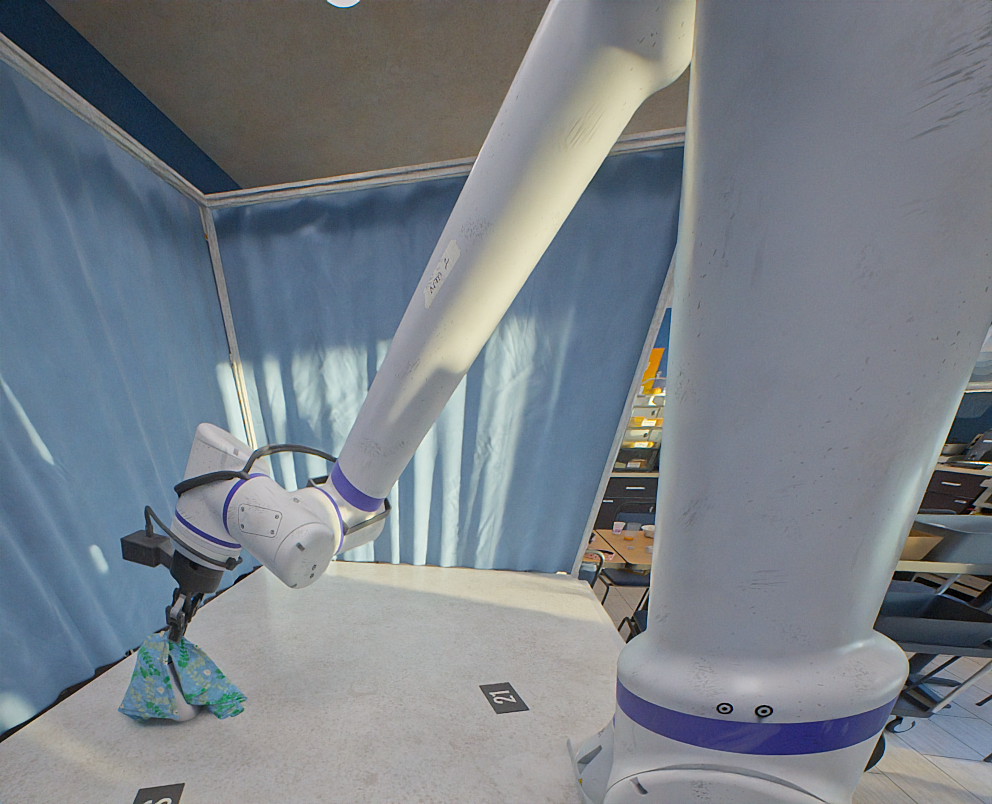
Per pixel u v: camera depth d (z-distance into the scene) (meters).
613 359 1.039
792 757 0.232
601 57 0.234
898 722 1.883
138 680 0.671
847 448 0.169
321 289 1.073
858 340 0.153
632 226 0.892
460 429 1.217
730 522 0.204
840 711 0.212
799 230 0.148
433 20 1.269
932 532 1.498
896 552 0.193
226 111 1.627
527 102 0.256
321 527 0.466
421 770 0.634
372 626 1.077
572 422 1.143
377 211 0.962
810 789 0.235
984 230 0.134
